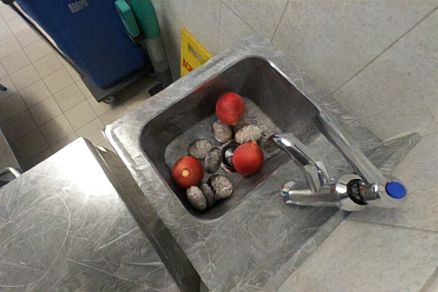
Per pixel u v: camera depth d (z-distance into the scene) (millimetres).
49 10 669
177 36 786
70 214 288
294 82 326
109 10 795
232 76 371
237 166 353
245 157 335
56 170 307
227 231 253
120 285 261
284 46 388
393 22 236
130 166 276
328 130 136
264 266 226
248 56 344
